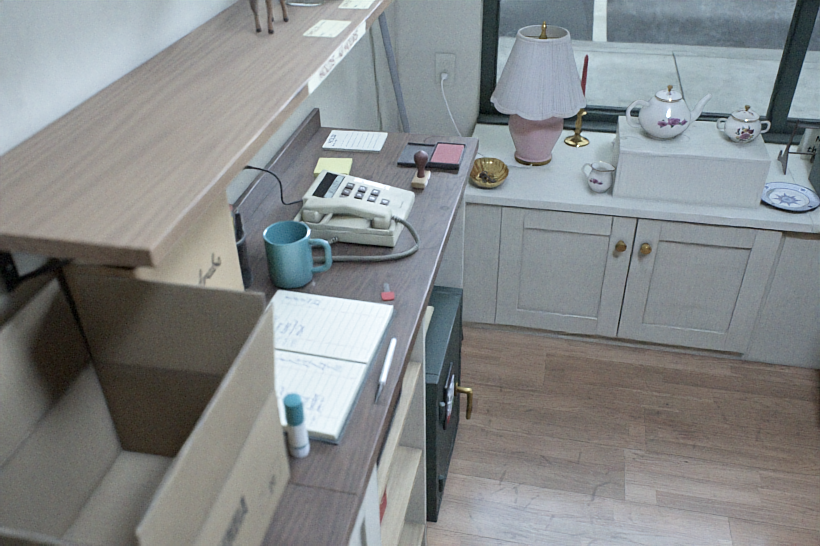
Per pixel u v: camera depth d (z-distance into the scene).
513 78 2.278
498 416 2.273
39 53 0.888
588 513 1.974
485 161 2.435
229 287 1.167
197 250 1.049
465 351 2.528
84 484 0.915
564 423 2.244
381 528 1.503
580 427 2.229
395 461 1.647
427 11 2.565
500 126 2.731
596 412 2.279
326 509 0.914
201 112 0.934
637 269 2.335
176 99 0.973
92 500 0.927
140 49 1.094
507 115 2.787
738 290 2.308
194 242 1.037
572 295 2.453
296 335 1.171
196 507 0.672
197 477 0.660
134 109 0.947
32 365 0.806
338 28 1.221
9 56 0.842
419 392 1.577
